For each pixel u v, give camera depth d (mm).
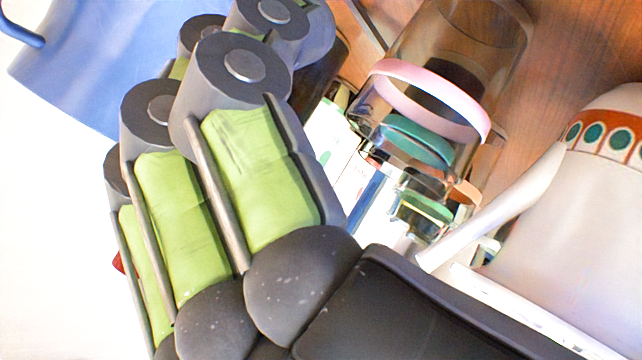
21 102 490
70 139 561
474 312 67
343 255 68
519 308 252
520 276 274
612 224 260
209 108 79
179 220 91
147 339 105
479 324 66
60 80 303
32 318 641
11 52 458
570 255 265
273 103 78
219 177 76
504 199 296
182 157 95
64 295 672
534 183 293
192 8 316
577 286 258
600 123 281
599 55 292
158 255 91
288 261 66
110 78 309
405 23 405
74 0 308
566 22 282
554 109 391
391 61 293
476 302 70
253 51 84
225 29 94
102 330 781
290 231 69
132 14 305
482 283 269
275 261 67
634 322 254
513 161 569
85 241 657
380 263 66
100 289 730
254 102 78
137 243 112
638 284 255
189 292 84
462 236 294
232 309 81
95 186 626
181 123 83
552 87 361
